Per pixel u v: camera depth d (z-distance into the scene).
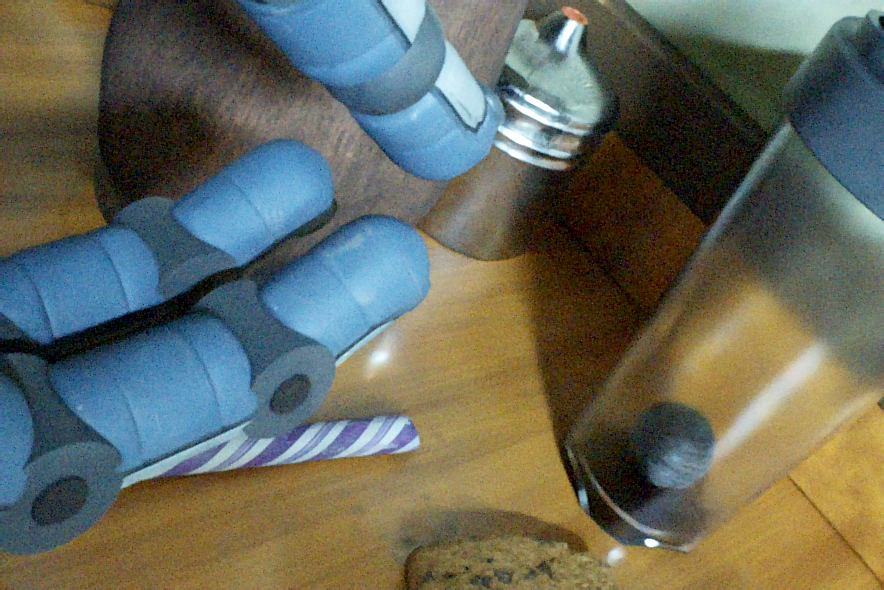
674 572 0.378
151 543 0.287
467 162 0.160
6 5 0.440
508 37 0.329
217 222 0.154
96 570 0.273
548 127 0.424
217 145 0.316
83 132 0.403
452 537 0.326
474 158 0.161
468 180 0.443
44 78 0.416
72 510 0.124
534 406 0.411
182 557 0.289
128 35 0.325
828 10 0.435
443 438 0.373
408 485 0.349
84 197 0.376
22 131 0.386
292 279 0.145
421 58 0.139
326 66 0.132
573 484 0.388
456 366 0.406
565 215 0.524
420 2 0.134
